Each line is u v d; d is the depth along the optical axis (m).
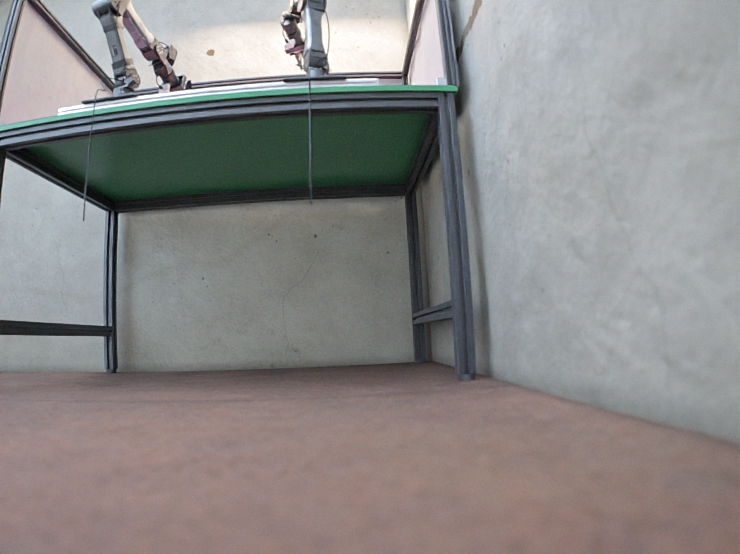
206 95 1.257
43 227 2.138
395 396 1.013
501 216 1.139
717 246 0.430
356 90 1.280
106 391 1.230
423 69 1.855
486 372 1.325
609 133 0.625
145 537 0.284
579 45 0.674
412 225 2.150
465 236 1.266
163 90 1.545
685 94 0.452
